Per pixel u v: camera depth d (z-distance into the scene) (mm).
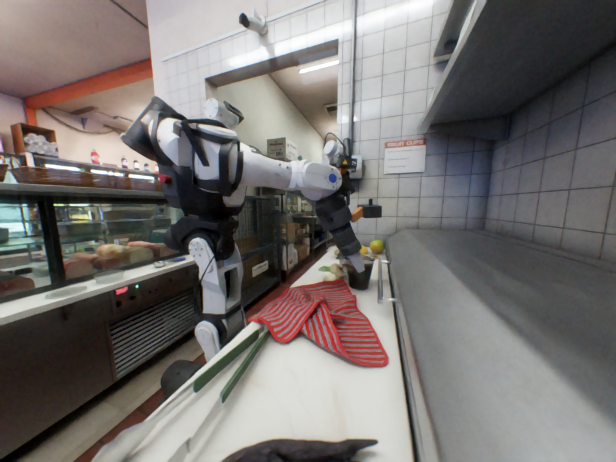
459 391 179
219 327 774
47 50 2506
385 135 1063
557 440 122
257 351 317
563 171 558
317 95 3550
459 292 307
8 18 2076
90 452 902
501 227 827
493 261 448
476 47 374
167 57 1516
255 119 2712
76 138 4287
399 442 202
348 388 262
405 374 286
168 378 917
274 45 1216
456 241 693
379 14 1006
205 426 207
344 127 1131
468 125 855
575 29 412
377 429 214
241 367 272
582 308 245
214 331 753
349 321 398
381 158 1083
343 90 1109
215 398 249
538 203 640
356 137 1115
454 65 423
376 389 261
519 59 496
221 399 232
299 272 3309
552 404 137
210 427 217
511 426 139
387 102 1041
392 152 1055
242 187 781
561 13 377
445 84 489
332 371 289
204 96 1445
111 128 4820
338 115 1135
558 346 179
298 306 406
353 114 1106
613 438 111
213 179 402
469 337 224
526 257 481
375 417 226
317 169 449
